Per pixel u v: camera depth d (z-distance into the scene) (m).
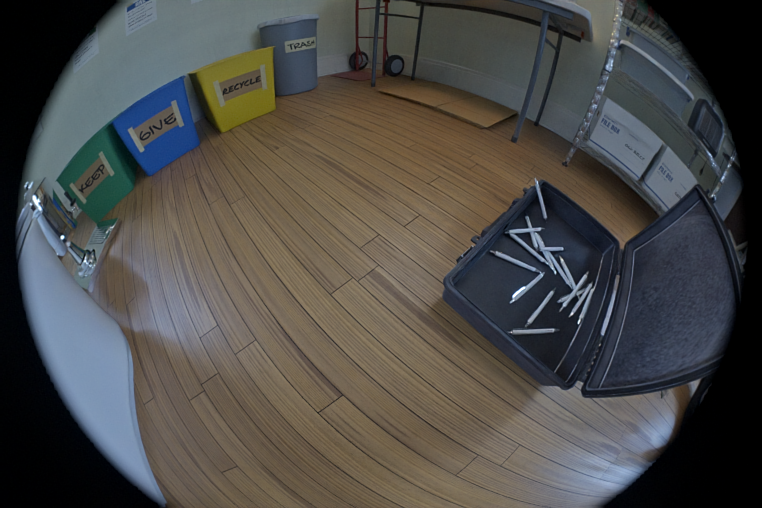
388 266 0.470
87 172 0.354
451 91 1.217
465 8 0.795
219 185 0.625
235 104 0.819
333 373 0.335
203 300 0.393
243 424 0.248
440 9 0.939
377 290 0.437
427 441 0.257
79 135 0.343
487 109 1.052
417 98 1.057
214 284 0.419
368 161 0.696
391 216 0.555
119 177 0.538
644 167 0.483
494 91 1.179
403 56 1.433
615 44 0.254
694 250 0.137
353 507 0.156
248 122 0.934
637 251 0.368
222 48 0.834
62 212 0.194
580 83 0.733
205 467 0.151
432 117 0.949
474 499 0.155
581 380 0.235
